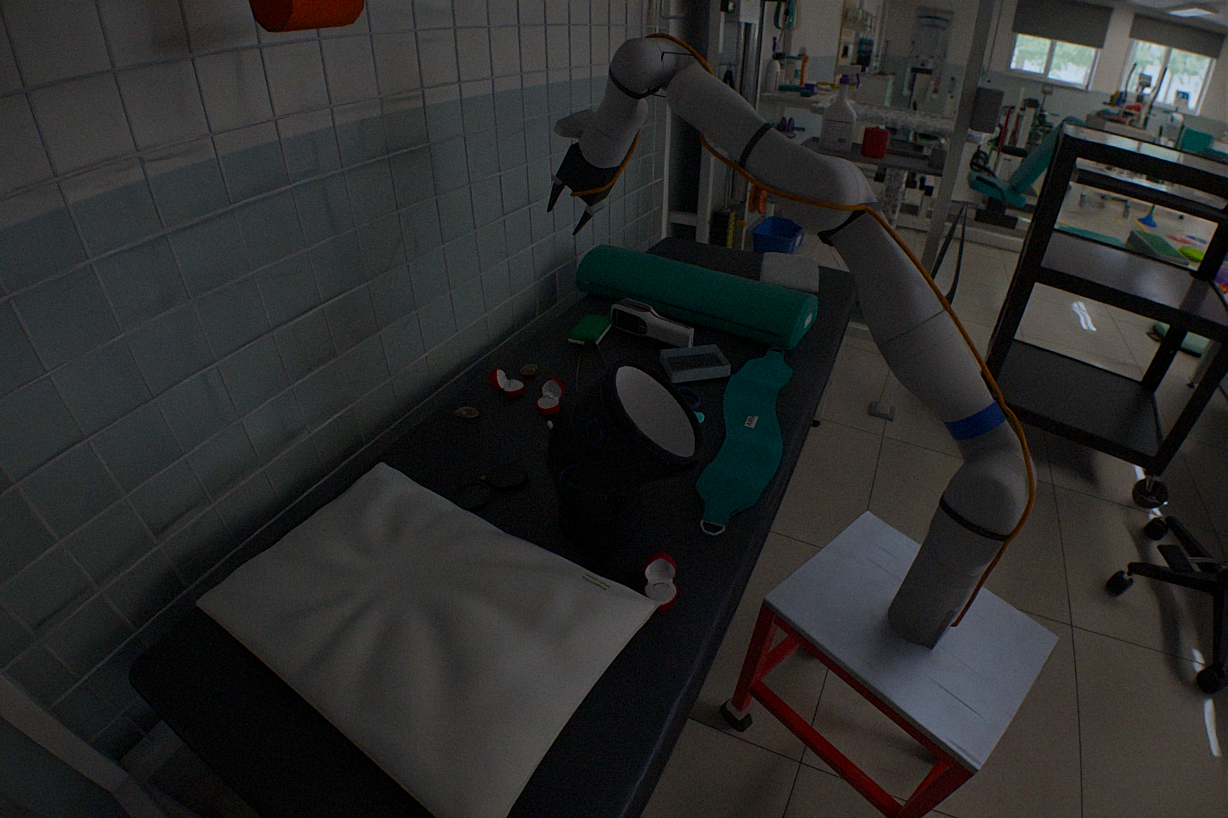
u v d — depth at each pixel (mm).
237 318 810
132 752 720
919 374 638
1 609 561
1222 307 1369
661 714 617
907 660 761
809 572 898
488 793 483
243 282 803
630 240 2015
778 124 3235
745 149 668
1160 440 1588
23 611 589
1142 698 1093
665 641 695
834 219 633
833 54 4676
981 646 771
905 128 2015
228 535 886
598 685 646
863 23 4779
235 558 908
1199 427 1974
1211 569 1253
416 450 989
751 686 998
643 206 2031
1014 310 1607
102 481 670
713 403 1116
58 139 514
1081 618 1293
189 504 807
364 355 1077
